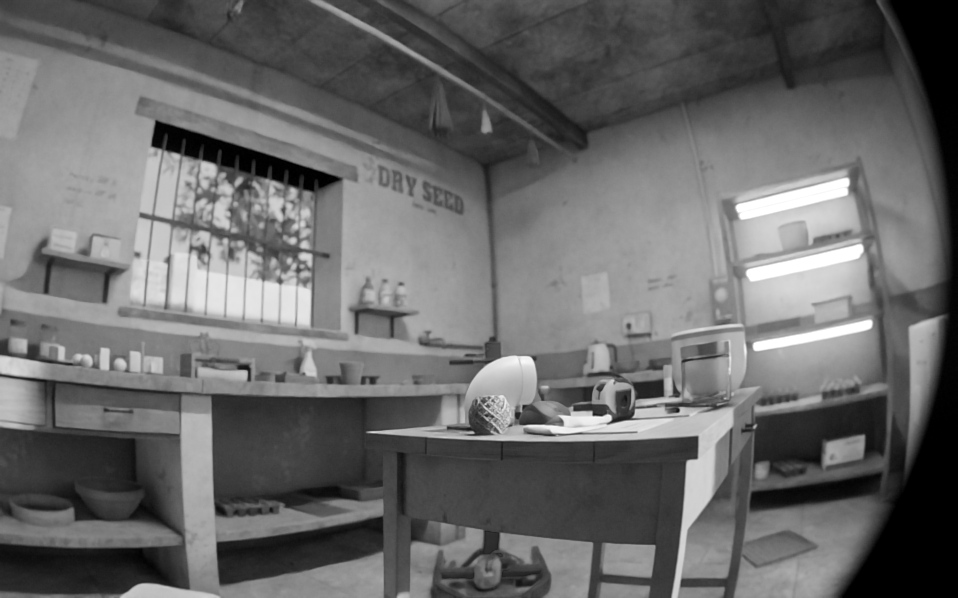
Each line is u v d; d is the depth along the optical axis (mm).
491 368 1004
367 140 3304
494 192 4142
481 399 768
